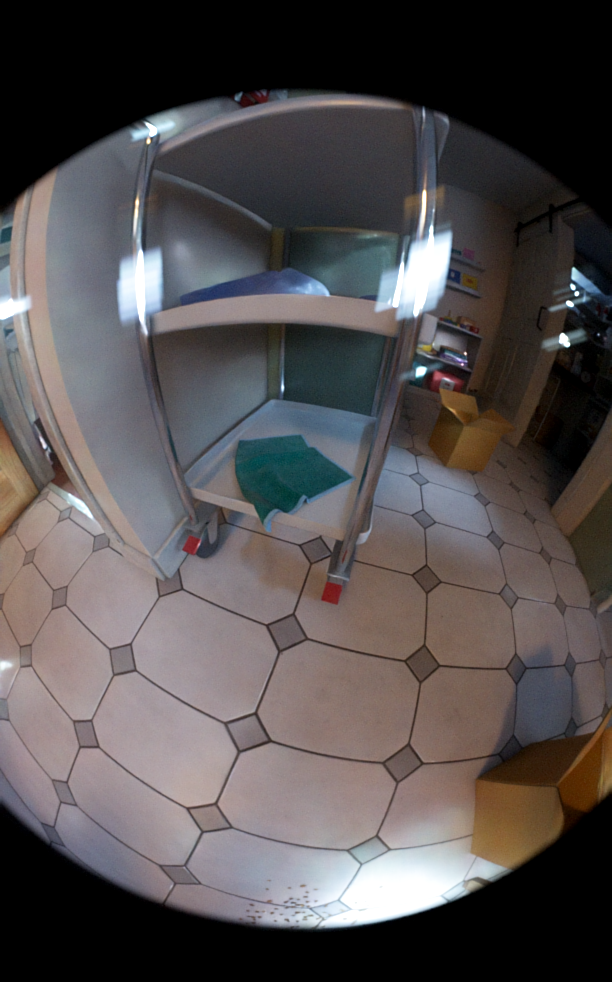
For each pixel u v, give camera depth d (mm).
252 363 636
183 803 159
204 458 502
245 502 401
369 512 433
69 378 180
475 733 260
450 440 909
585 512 565
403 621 478
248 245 350
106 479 301
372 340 574
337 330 584
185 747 256
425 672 387
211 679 369
